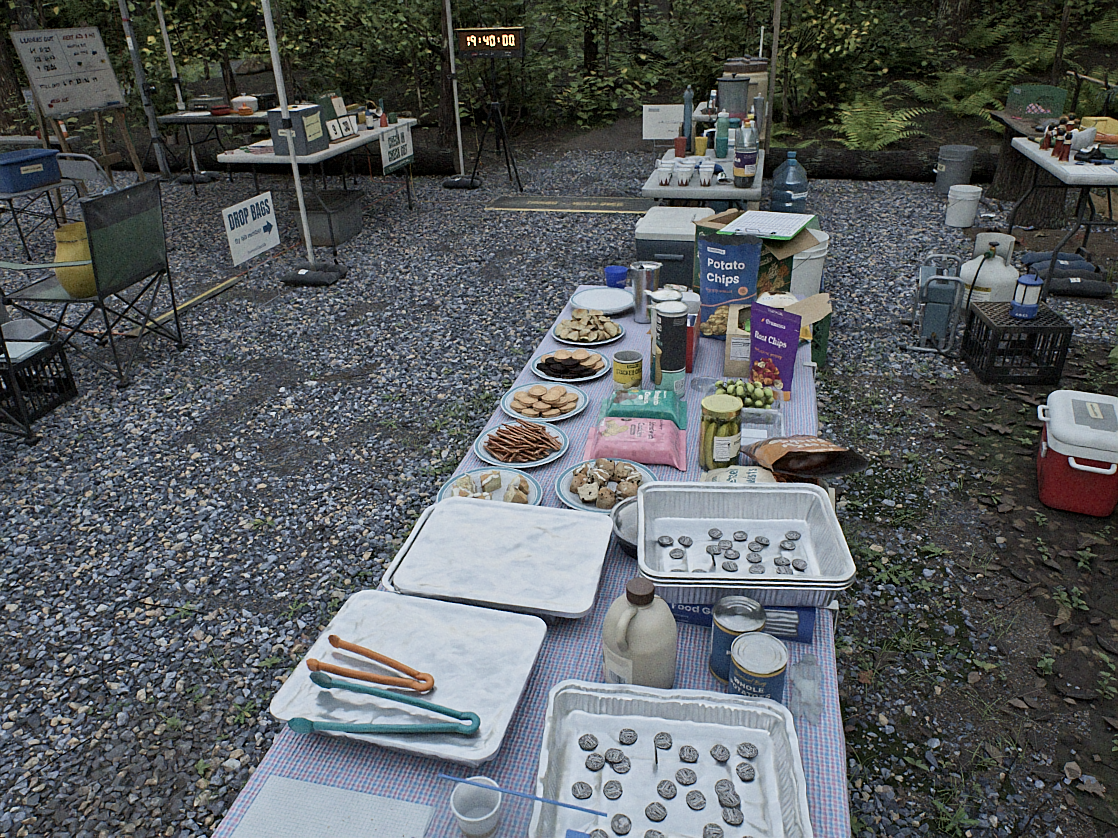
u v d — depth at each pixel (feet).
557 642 4.260
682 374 6.649
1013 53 38.791
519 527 4.782
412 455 10.962
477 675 3.774
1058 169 14.243
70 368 14.005
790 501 4.634
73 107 22.206
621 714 3.625
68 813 6.260
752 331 6.686
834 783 3.456
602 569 4.478
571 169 28.311
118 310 16.685
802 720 3.754
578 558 4.527
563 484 5.530
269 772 3.600
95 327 15.791
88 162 18.396
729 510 4.676
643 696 3.609
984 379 12.272
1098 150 14.673
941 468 10.208
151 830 6.090
